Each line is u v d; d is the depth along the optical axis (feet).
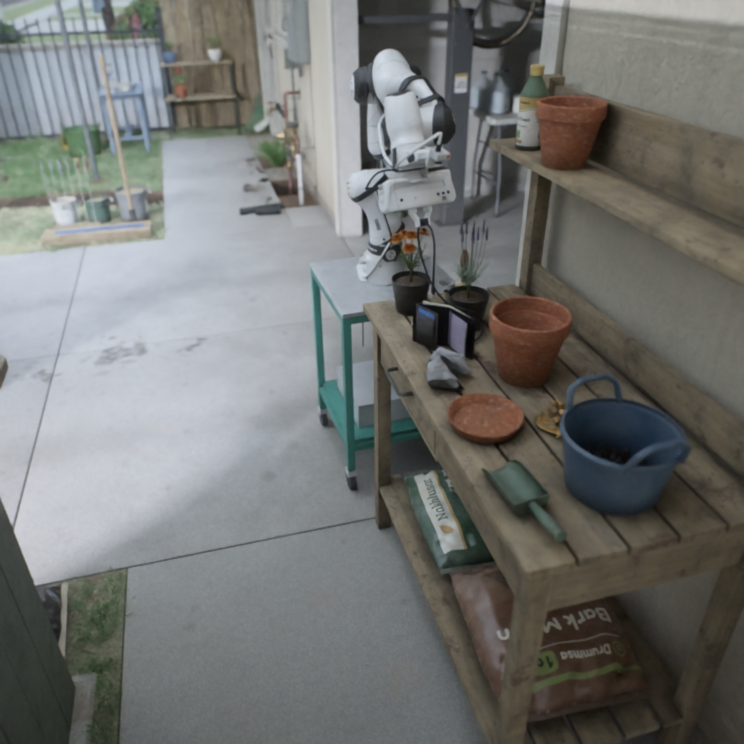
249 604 6.913
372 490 8.379
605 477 3.803
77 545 7.648
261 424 9.609
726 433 4.323
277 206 17.866
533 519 3.954
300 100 18.787
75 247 15.814
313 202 18.632
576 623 5.392
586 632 5.309
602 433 4.359
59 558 7.484
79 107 19.589
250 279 14.024
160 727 5.810
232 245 15.731
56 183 20.548
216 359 11.205
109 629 6.706
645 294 5.254
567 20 5.732
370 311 6.334
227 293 13.443
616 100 5.250
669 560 4.087
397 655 6.383
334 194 16.176
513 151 5.622
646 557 4.008
